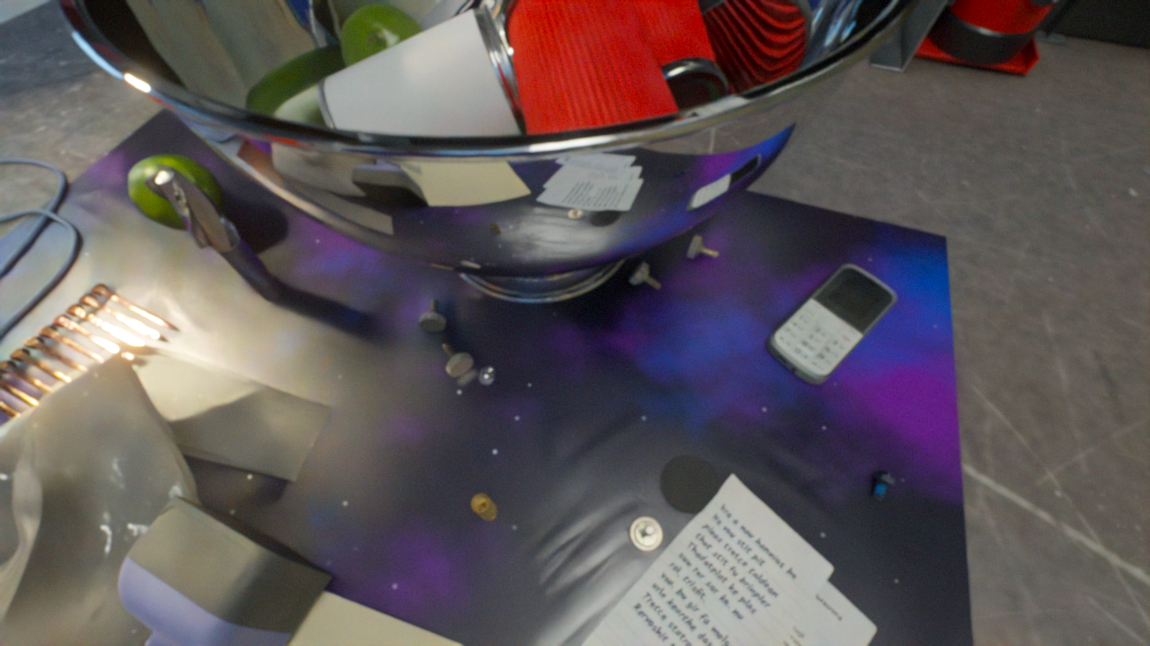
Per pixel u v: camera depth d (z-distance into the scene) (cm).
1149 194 44.8
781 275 40.1
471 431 33.3
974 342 36.9
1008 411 34.0
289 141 13.4
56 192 45.3
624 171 15.3
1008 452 32.5
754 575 28.6
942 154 47.7
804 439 32.9
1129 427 33.4
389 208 16.5
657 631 27.2
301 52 32.5
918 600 28.0
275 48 30.9
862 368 35.7
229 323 37.8
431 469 32.0
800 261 40.8
